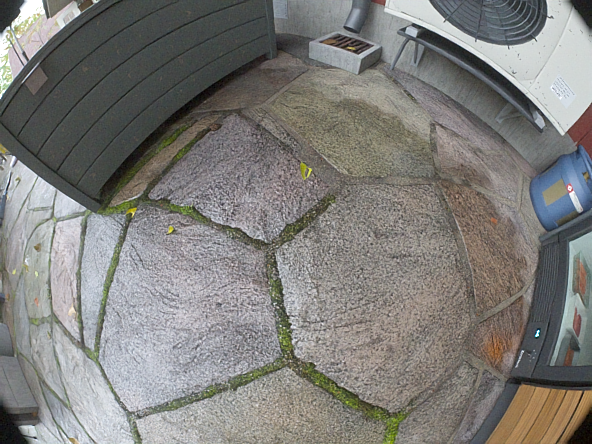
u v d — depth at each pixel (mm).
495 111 667
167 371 398
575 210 321
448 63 673
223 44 621
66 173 391
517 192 594
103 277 487
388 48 823
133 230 549
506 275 472
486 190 596
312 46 809
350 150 643
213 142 665
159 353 416
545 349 230
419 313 455
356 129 679
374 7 651
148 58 431
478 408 311
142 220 561
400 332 440
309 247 528
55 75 194
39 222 567
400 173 611
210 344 436
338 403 379
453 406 334
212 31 538
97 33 226
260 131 675
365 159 629
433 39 490
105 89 375
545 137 495
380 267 505
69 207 591
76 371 339
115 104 439
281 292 487
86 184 485
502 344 385
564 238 338
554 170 413
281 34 1040
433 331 434
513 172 633
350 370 412
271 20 682
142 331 436
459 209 564
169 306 468
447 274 488
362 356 424
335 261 514
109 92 394
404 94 779
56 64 175
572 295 247
